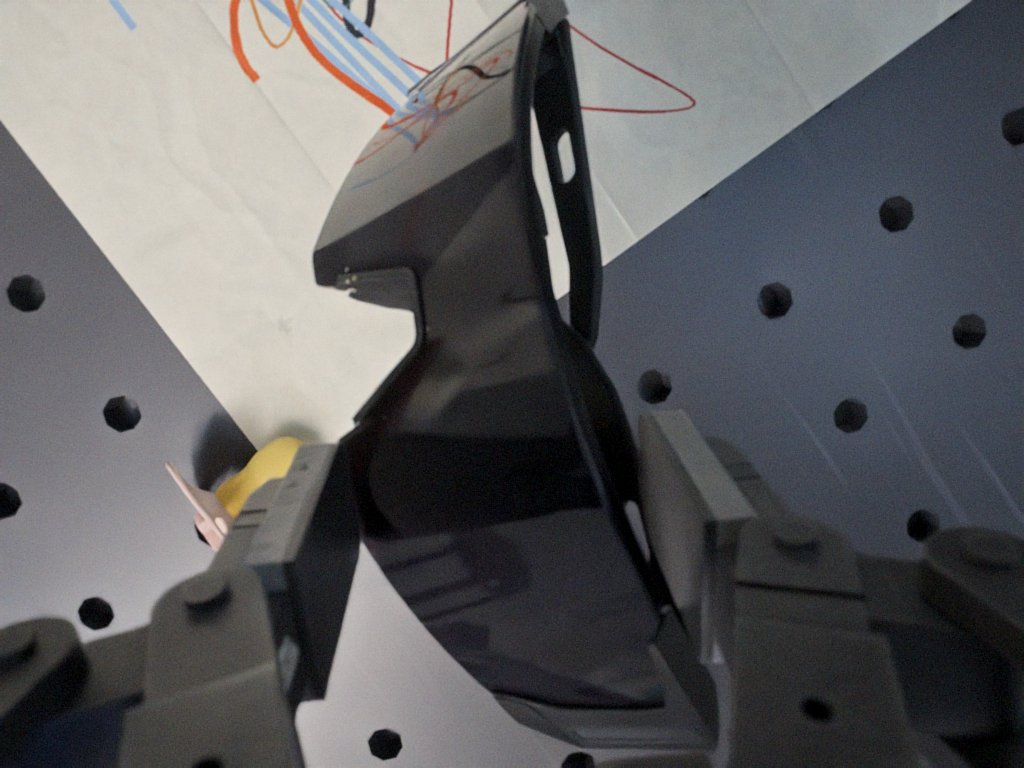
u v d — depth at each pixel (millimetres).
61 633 78
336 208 146
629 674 110
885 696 55
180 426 251
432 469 116
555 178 153
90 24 236
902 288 258
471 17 241
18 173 241
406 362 117
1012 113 259
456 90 129
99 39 237
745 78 247
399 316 251
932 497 266
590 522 100
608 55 245
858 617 70
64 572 255
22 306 250
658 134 248
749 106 248
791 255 255
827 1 246
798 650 60
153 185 243
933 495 266
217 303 247
